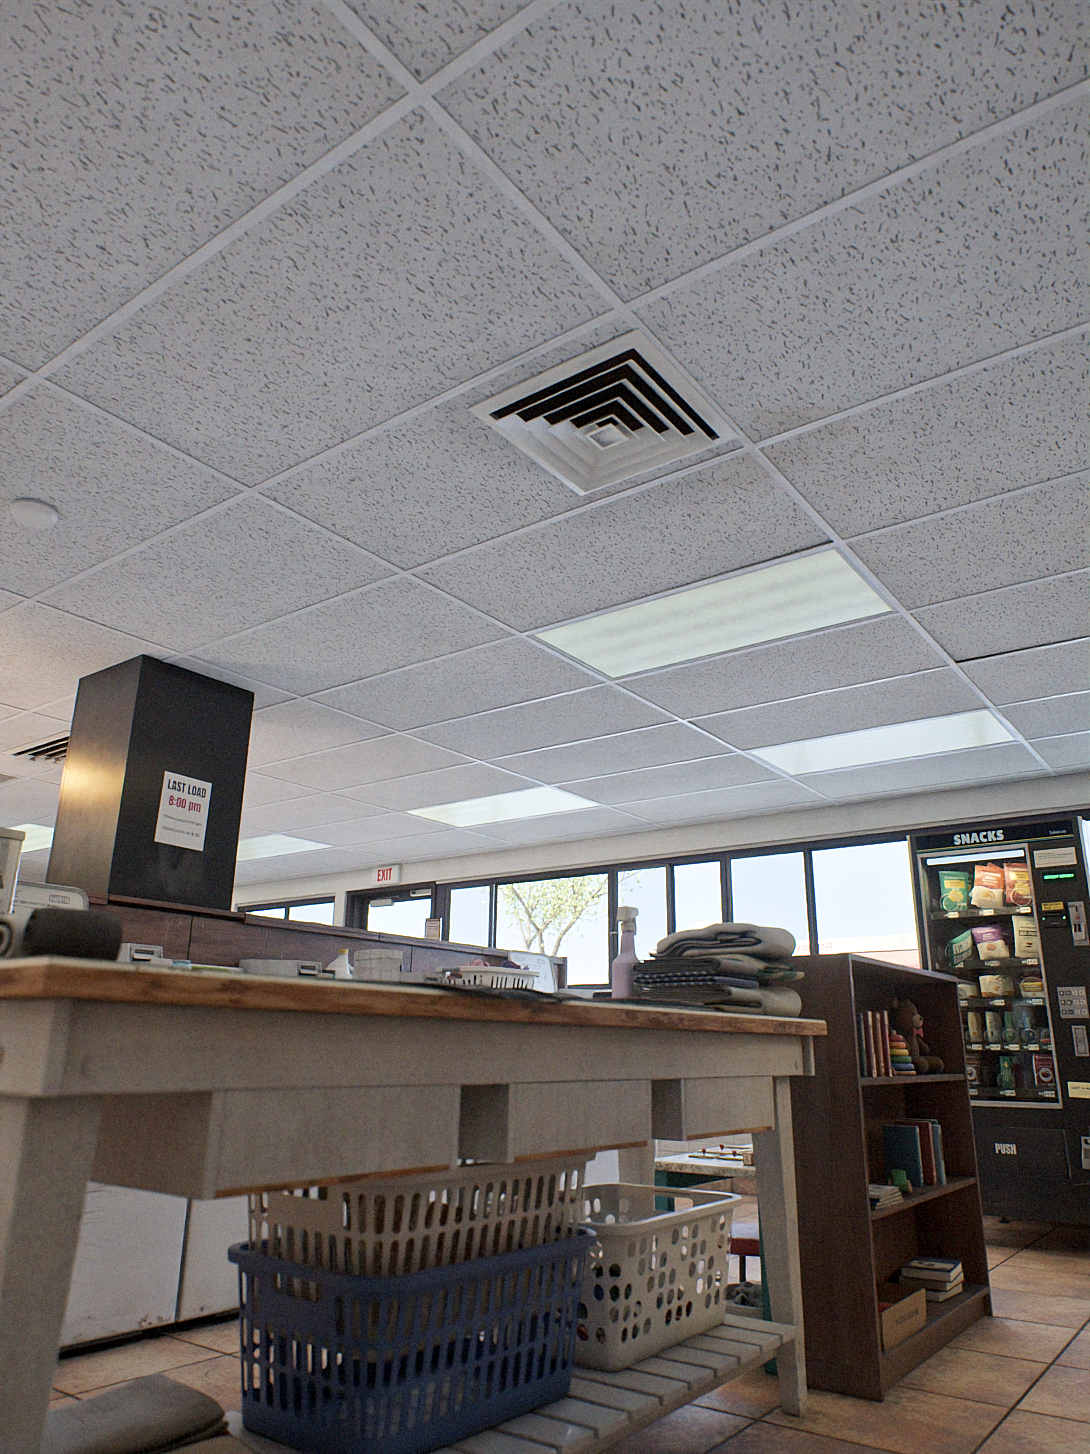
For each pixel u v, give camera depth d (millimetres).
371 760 5322
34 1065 1009
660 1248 2060
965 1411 2298
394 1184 1507
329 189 1781
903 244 1881
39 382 2305
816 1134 2607
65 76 1571
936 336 2122
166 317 2100
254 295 2033
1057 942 4383
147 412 2419
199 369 2259
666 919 6680
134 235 1886
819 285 1987
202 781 4028
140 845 3759
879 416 2398
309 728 4798
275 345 2176
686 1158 2949
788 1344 2303
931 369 2228
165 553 3113
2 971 1037
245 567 3194
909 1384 2488
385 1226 1508
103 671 4068
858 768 5350
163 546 3070
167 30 1499
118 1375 2469
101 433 2505
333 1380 1485
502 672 4057
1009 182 1742
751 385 2292
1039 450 2519
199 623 3625
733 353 2188
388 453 2577
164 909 3769
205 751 4067
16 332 2149
